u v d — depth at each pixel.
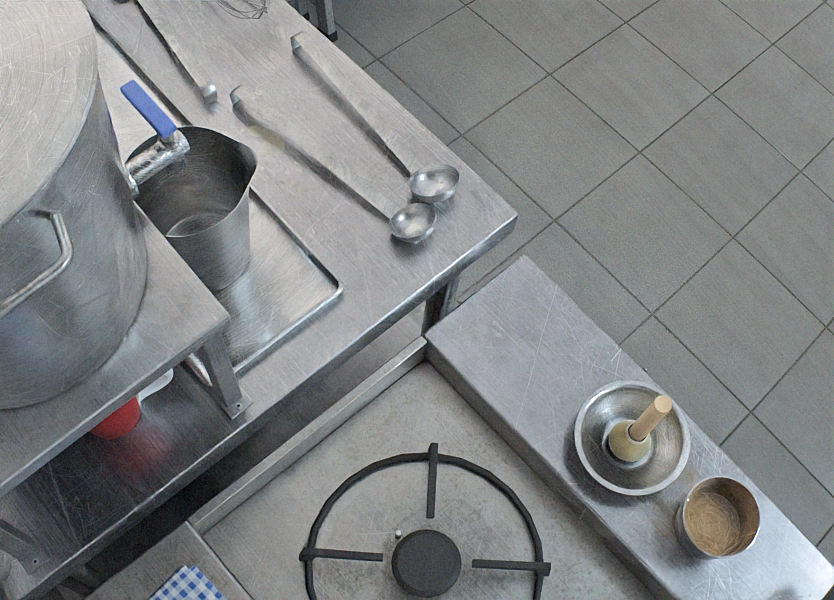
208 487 1.215
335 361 0.934
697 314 1.923
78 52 0.526
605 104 2.166
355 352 0.958
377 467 0.972
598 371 0.991
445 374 1.020
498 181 2.050
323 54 1.063
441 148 1.040
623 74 2.213
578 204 2.033
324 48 1.101
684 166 2.096
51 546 0.820
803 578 0.891
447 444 0.994
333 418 0.960
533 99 2.161
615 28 2.284
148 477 0.856
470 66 2.198
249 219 0.987
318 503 0.959
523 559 0.939
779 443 1.796
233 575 0.920
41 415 0.683
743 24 2.324
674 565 0.896
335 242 0.980
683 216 2.033
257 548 0.933
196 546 0.887
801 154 2.134
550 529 0.955
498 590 0.923
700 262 1.981
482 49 2.225
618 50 2.249
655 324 1.908
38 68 0.514
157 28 1.109
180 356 0.721
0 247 0.489
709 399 1.836
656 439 0.951
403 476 0.975
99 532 0.829
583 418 0.937
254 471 0.926
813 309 1.941
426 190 1.010
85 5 1.108
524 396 0.975
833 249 2.015
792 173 2.106
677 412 0.941
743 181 2.086
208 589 0.866
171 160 0.756
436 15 2.270
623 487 0.905
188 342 0.718
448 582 0.899
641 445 0.914
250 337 0.926
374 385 0.977
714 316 1.922
